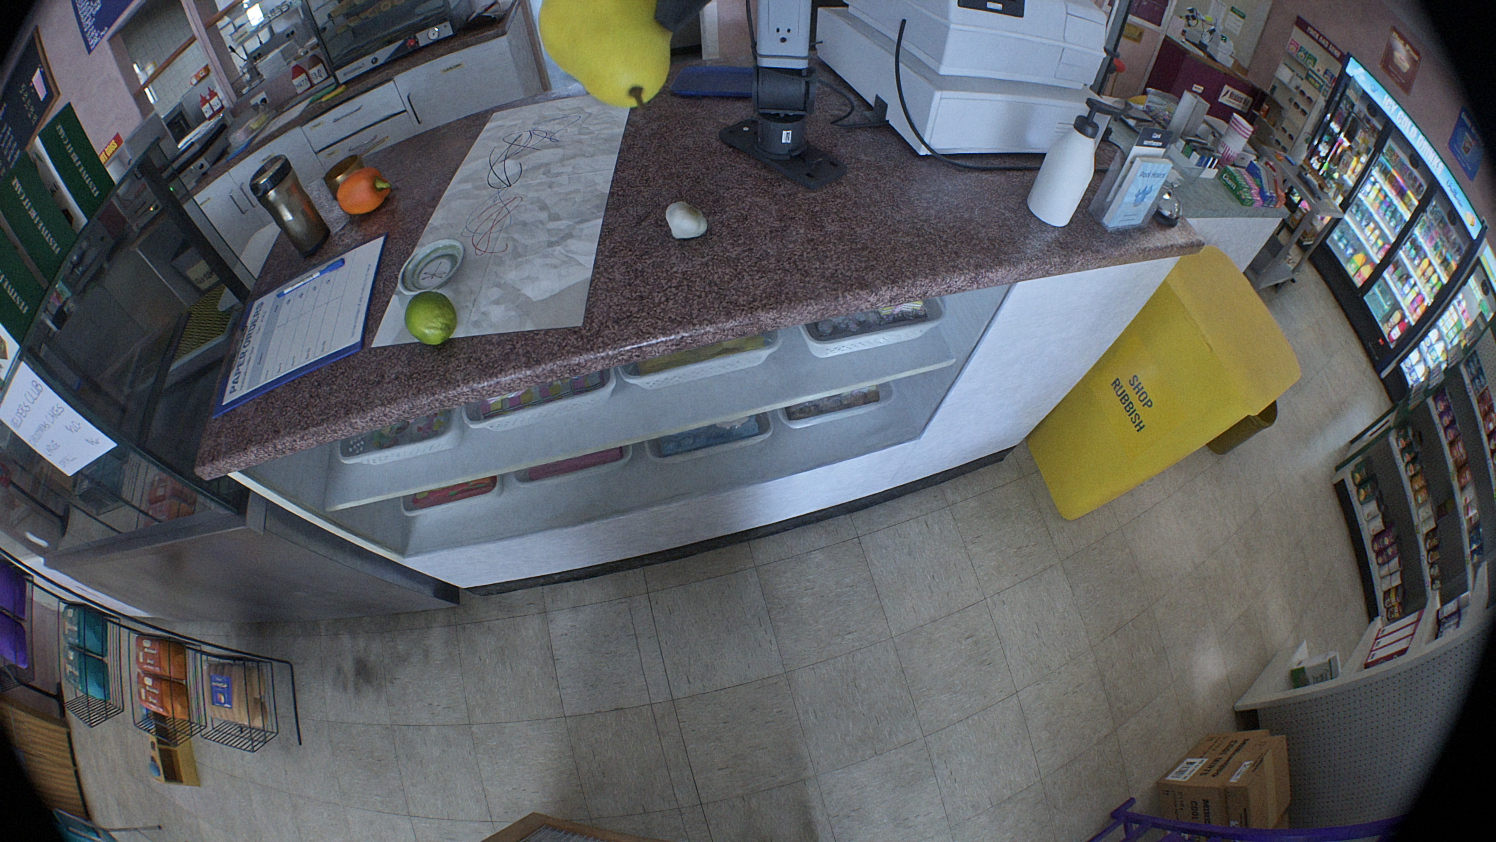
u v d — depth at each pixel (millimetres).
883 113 681
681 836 915
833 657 1157
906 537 1313
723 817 943
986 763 960
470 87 1527
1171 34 2102
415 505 900
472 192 634
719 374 788
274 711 968
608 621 1222
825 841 893
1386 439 860
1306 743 445
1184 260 753
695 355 745
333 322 513
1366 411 1333
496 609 1232
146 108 963
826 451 995
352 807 848
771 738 1054
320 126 1359
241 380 475
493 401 706
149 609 839
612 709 1098
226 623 1103
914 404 993
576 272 529
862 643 1171
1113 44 654
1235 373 610
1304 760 419
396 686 1089
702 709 1099
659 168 629
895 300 521
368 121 1453
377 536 826
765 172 615
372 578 845
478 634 1192
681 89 756
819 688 1117
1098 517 1289
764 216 567
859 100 733
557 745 1040
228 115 1280
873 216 565
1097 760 896
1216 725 831
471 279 535
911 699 1081
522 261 544
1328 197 1144
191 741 781
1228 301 693
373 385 464
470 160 687
